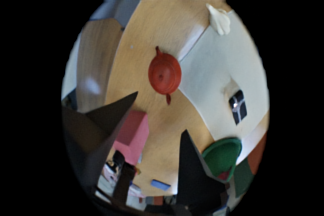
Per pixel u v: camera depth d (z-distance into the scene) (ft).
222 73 0.591
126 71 0.789
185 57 0.626
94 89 4.265
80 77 4.240
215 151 0.889
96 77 3.824
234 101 0.583
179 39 0.578
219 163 0.769
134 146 0.684
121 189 0.693
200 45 0.553
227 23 0.287
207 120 0.811
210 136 0.890
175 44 0.603
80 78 4.285
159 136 1.052
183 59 0.637
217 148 0.889
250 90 0.535
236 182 3.010
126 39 0.644
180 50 0.616
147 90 0.830
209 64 0.597
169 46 0.620
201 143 0.961
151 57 0.688
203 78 0.660
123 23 1.286
